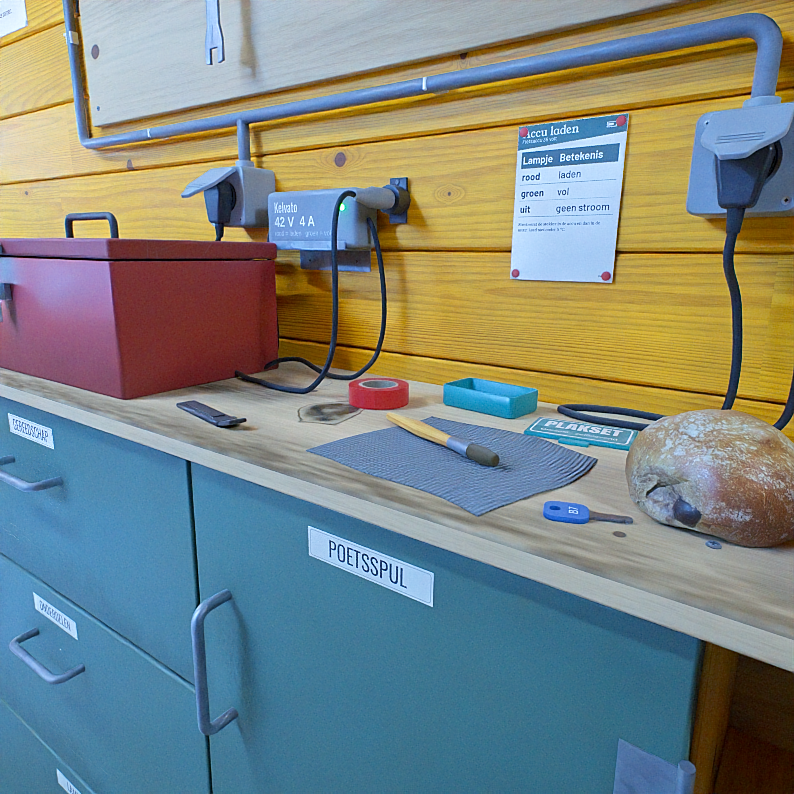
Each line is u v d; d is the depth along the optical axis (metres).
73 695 0.766
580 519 0.344
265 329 0.753
